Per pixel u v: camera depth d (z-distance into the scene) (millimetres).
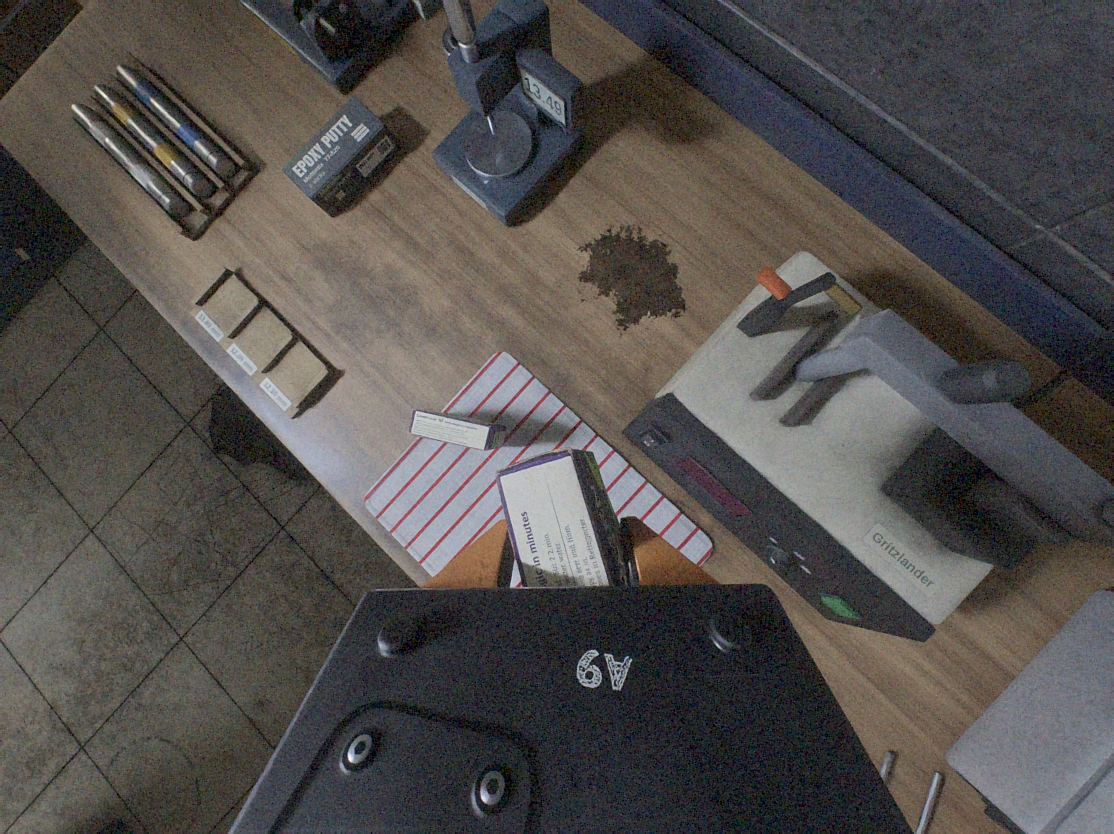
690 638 57
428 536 432
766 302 277
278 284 473
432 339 451
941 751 377
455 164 435
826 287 223
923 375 216
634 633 59
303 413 458
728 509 367
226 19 508
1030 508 229
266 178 485
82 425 1490
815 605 381
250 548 1396
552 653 57
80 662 1420
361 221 470
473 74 324
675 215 437
